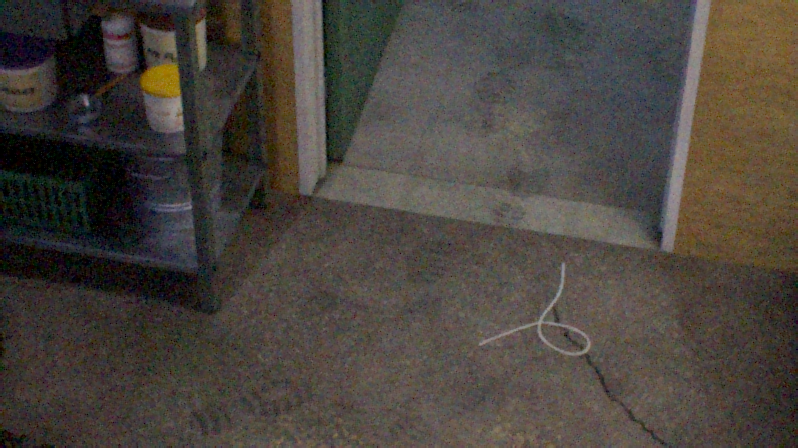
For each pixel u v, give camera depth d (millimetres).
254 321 3801
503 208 4127
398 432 3537
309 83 3960
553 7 4853
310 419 3564
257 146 3984
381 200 4148
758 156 3760
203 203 3601
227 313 3821
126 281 3903
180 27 3307
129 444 3503
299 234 4042
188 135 3485
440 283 3908
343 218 4091
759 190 3821
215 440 3514
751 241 3921
